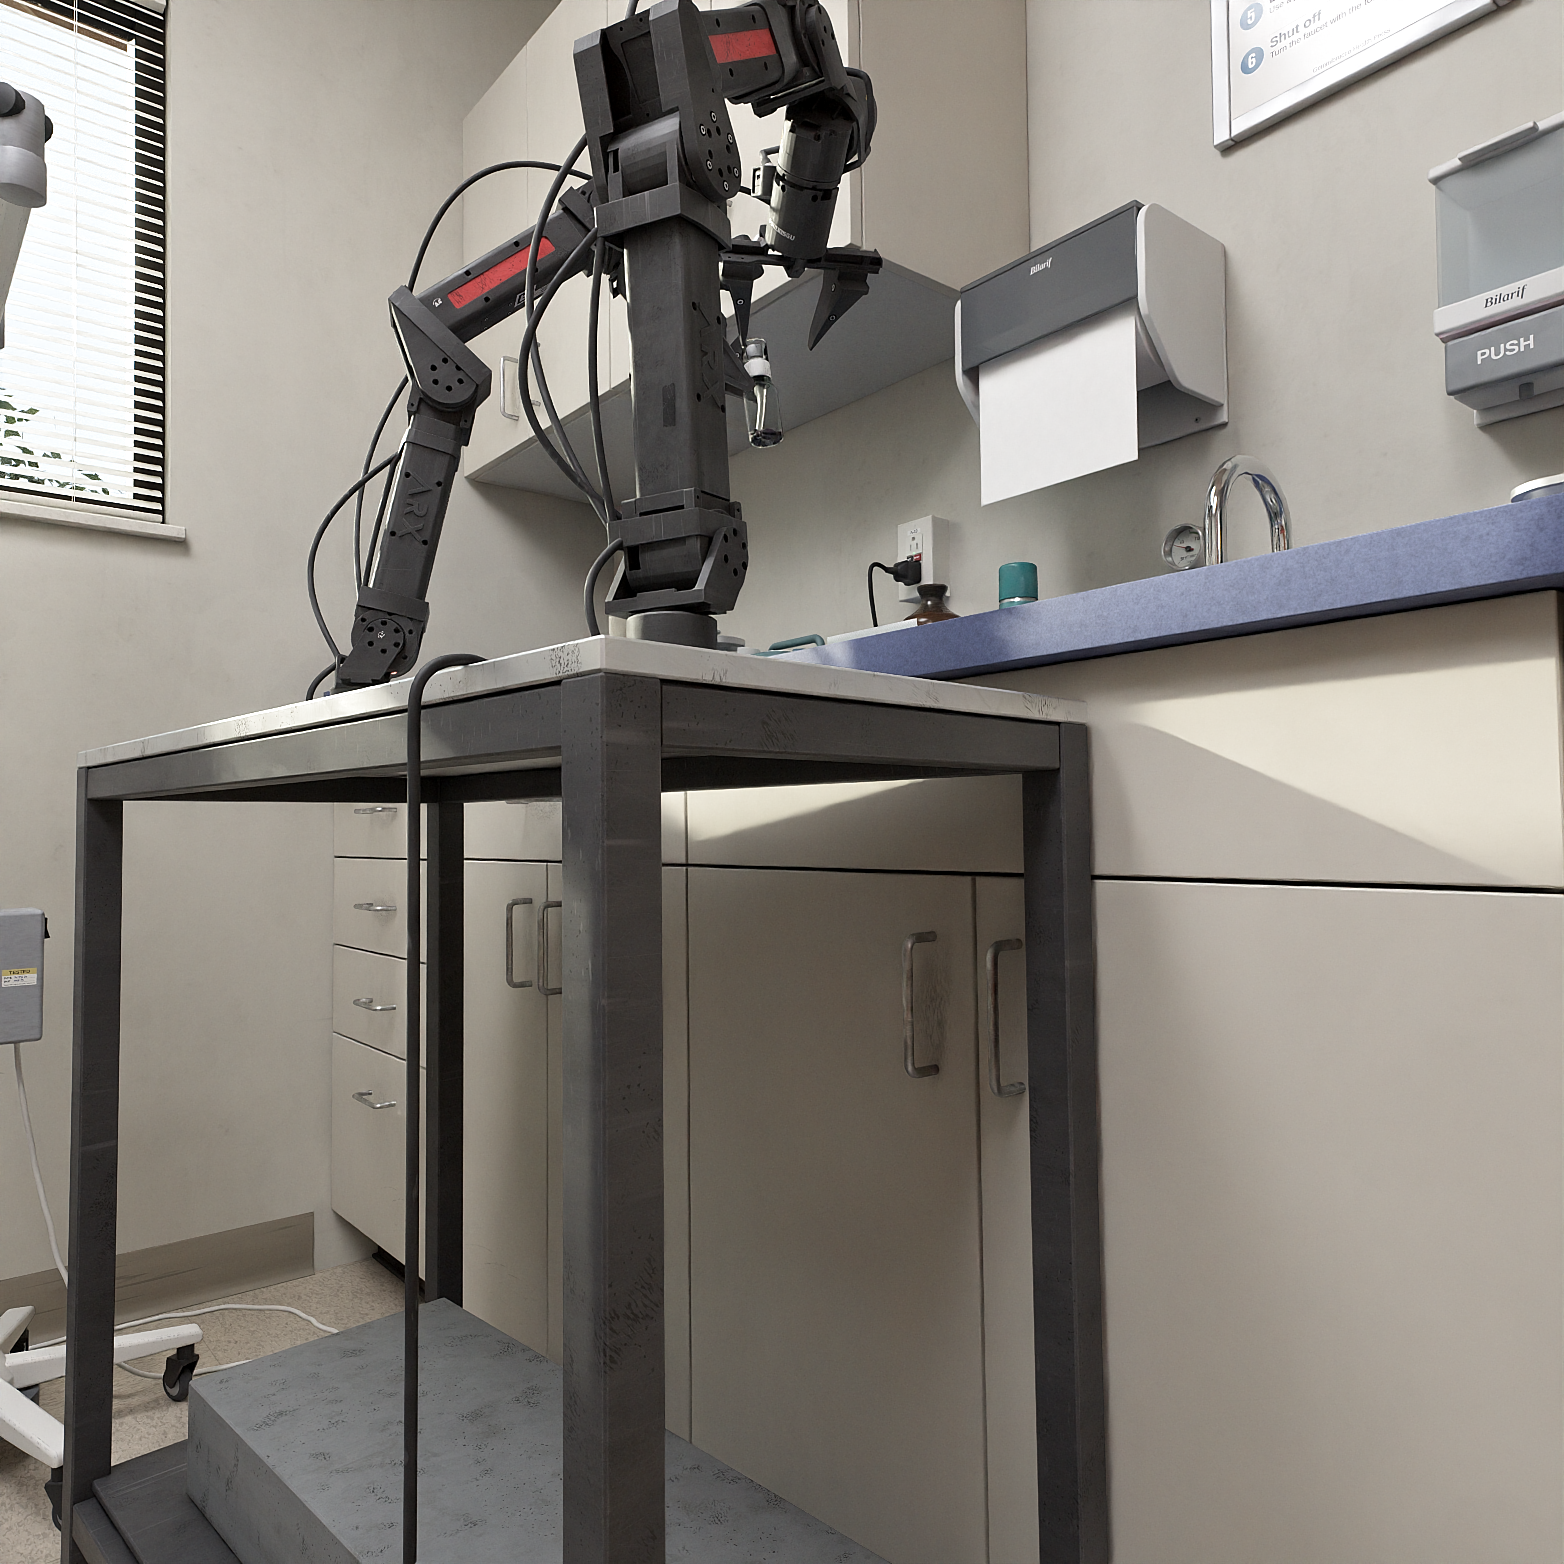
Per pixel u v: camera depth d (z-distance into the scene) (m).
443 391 1.091
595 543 2.346
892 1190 0.901
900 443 1.717
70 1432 1.053
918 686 0.626
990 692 0.674
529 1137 1.388
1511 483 1.080
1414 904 0.602
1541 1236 0.556
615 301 1.731
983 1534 0.824
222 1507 0.967
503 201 2.044
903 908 0.896
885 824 0.914
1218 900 0.689
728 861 1.079
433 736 0.585
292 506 1.965
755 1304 1.035
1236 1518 0.675
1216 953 0.689
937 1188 0.863
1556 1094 0.552
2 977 1.358
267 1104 1.902
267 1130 1.901
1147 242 1.206
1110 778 0.750
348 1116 1.897
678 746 0.507
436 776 1.316
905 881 0.895
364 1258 1.994
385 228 2.090
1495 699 0.575
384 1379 1.032
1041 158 1.519
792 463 1.917
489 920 1.487
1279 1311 0.656
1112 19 1.437
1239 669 0.681
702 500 0.754
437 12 2.172
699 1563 0.768
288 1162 1.920
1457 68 1.125
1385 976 0.613
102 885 1.080
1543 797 0.558
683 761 1.006
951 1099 0.854
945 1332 0.855
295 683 1.956
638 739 0.488
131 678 1.799
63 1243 1.715
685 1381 1.119
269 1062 1.907
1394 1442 0.607
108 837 1.085
